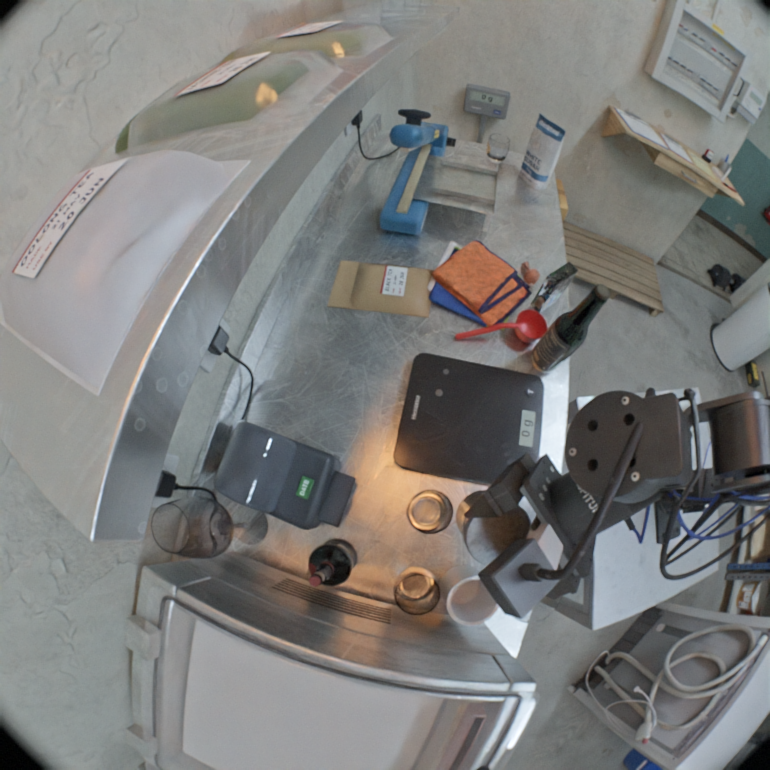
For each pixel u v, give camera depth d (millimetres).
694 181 884
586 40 750
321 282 672
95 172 100
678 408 125
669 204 1338
